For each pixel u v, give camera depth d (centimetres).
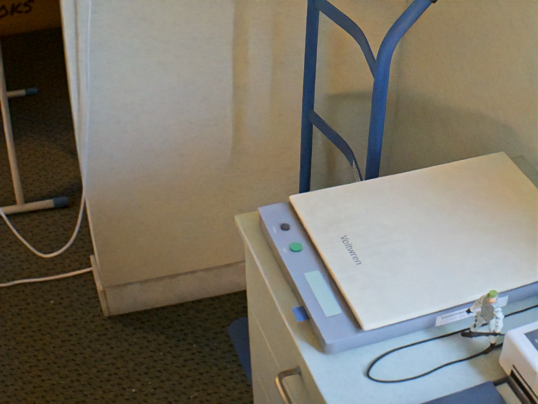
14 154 220.8
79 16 156.8
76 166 242.2
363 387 100.2
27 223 216.5
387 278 112.0
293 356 113.0
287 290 113.6
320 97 193.4
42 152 245.1
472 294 111.1
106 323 191.1
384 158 211.3
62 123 259.8
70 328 187.1
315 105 193.8
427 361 105.3
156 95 173.3
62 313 190.8
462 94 174.1
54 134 254.0
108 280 189.8
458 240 120.4
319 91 192.5
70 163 242.9
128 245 187.9
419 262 115.5
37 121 258.5
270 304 119.7
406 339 108.4
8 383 167.5
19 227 214.5
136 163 178.7
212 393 178.6
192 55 173.0
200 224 194.8
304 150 181.0
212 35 173.0
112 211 181.4
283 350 117.8
